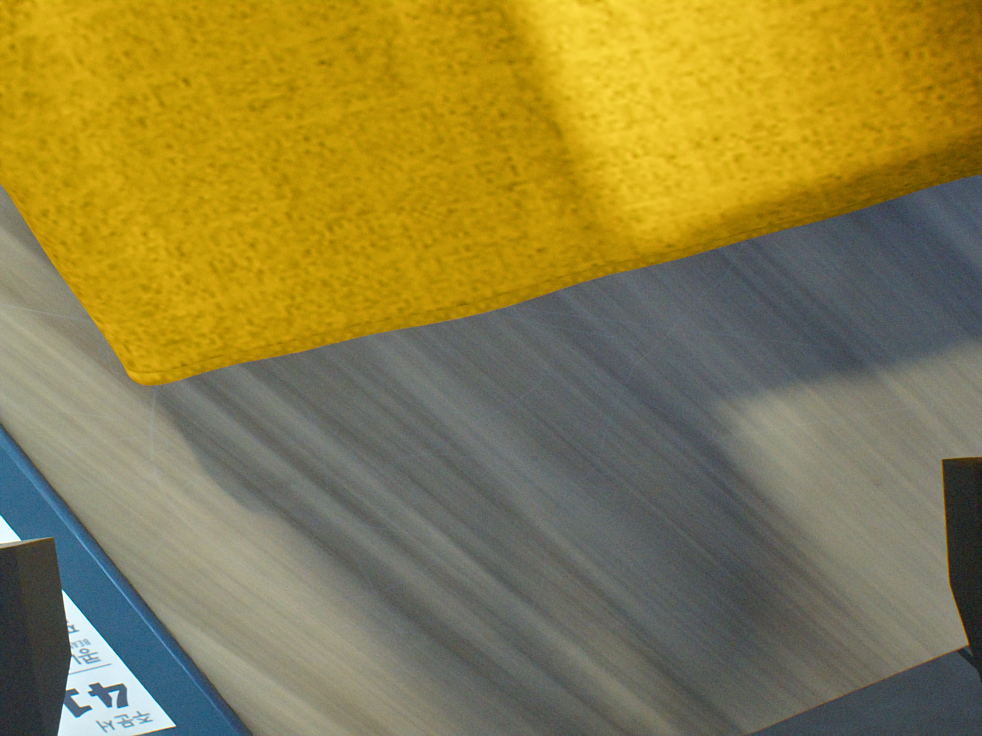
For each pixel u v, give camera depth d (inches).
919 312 20.70
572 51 18.52
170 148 19.55
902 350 21.01
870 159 18.88
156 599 24.16
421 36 18.65
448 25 18.55
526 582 23.47
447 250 20.00
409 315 20.53
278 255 20.23
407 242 19.99
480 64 18.75
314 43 18.76
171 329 20.86
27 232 21.05
